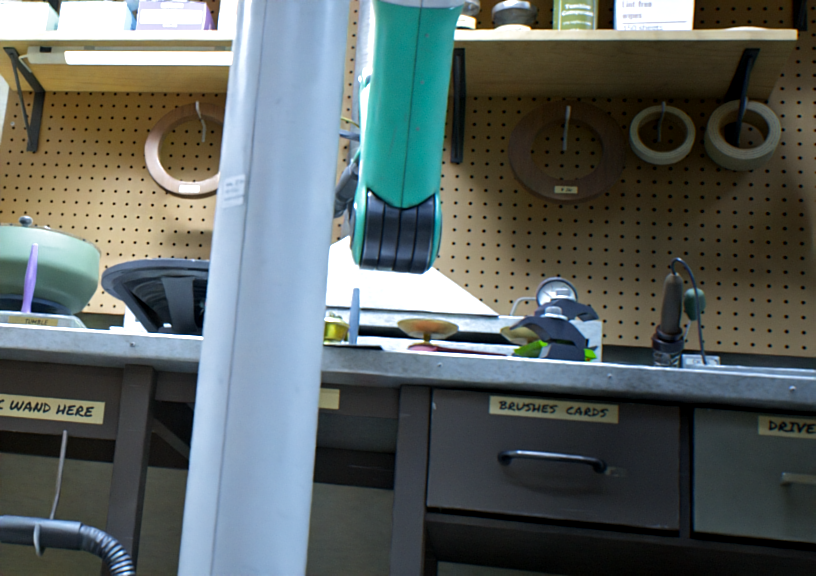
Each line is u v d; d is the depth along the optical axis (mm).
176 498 2532
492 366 1748
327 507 2453
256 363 1345
